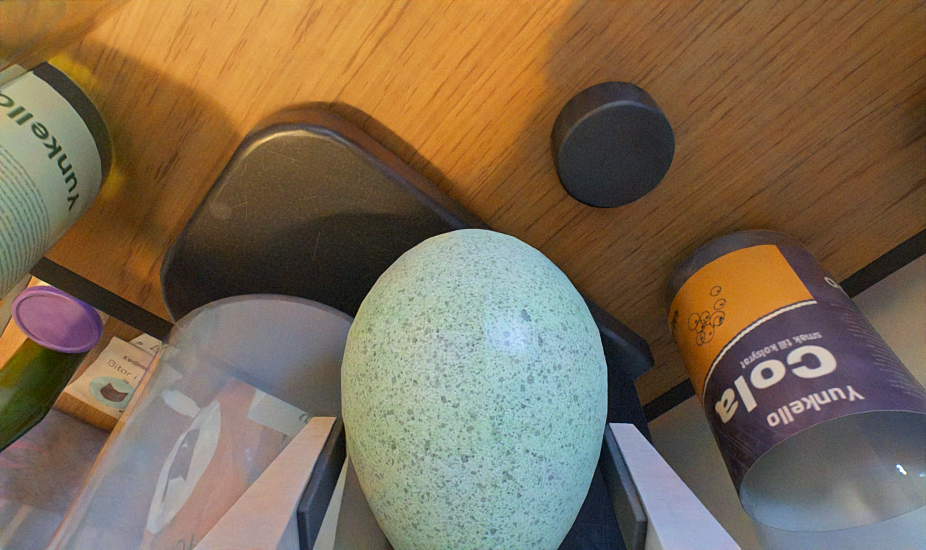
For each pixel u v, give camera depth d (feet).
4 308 2.236
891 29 0.675
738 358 0.691
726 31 0.676
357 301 0.829
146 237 0.853
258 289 0.817
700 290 0.794
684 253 0.863
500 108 0.732
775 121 0.741
